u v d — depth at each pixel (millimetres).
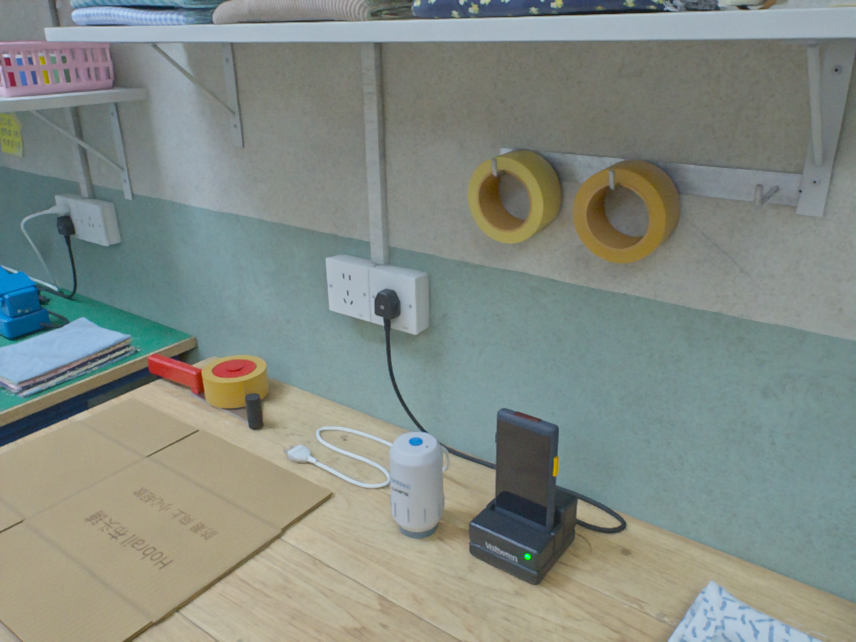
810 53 546
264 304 1269
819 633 751
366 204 1046
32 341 1332
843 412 737
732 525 852
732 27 491
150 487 999
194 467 1042
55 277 1733
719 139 726
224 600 809
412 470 851
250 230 1227
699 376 818
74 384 1251
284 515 935
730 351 788
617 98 775
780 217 715
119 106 1346
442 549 879
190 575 836
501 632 759
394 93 953
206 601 808
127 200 1432
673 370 835
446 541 893
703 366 812
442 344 1042
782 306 740
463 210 944
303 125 1073
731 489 838
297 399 1240
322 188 1090
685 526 891
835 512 774
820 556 800
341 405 1218
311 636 759
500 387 1001
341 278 1076
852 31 452
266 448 1098
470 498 972
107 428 1149
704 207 756
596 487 955
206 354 1435
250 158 1169
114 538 900
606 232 805
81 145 1460
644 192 736
